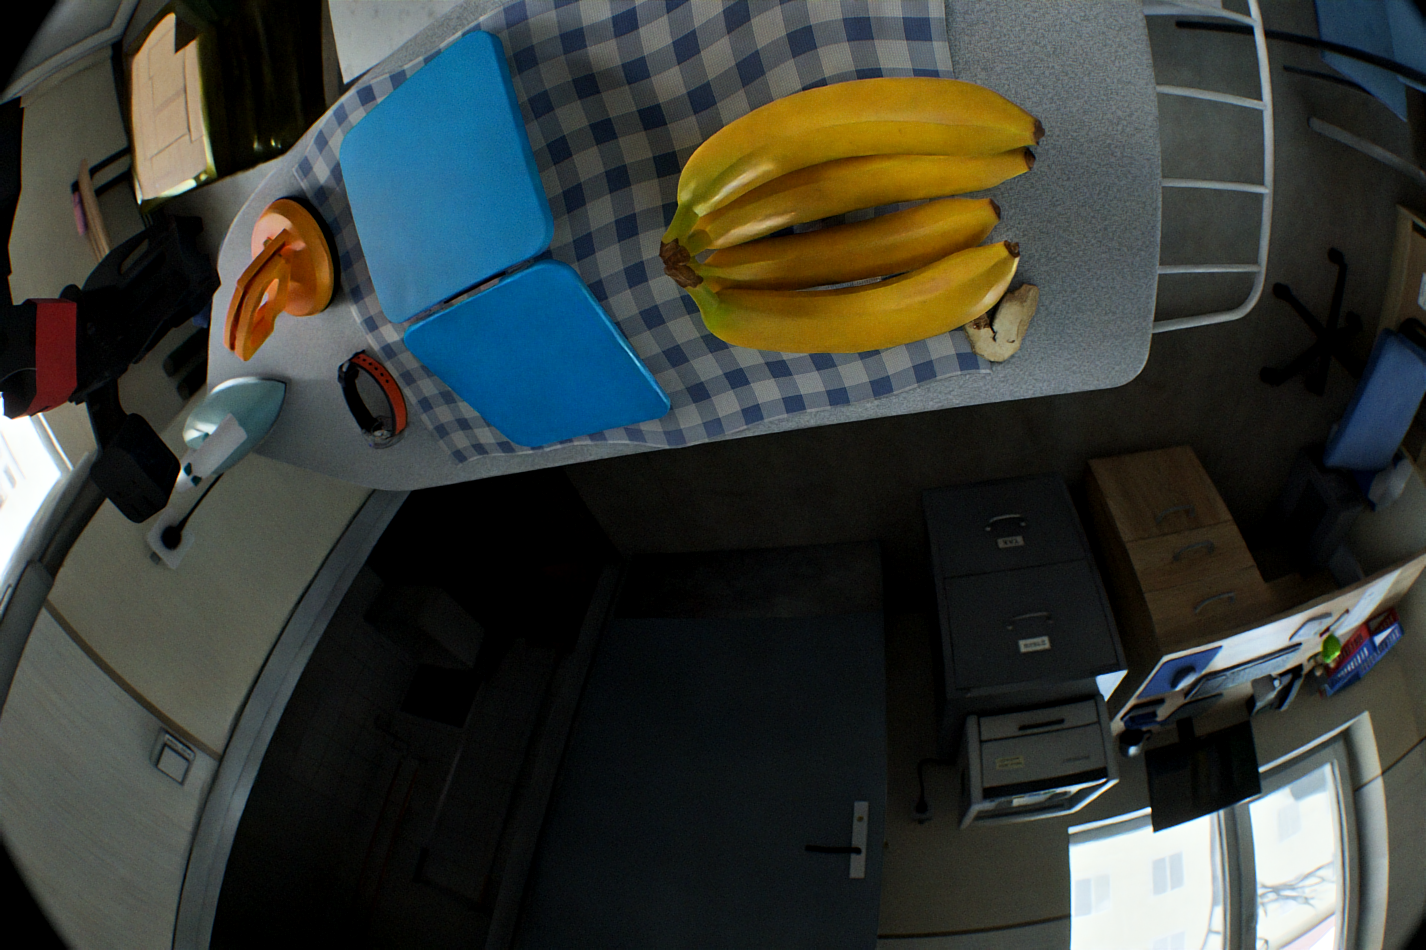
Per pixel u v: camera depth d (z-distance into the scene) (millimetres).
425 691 2290
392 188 256
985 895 1068
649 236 300
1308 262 751
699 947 899
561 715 1586
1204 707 1048
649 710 1481
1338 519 915
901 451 1499
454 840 1613
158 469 141
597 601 1944
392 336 373
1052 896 975
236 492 623
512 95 223
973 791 968
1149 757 1011
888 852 1287
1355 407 595
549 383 356
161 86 387
